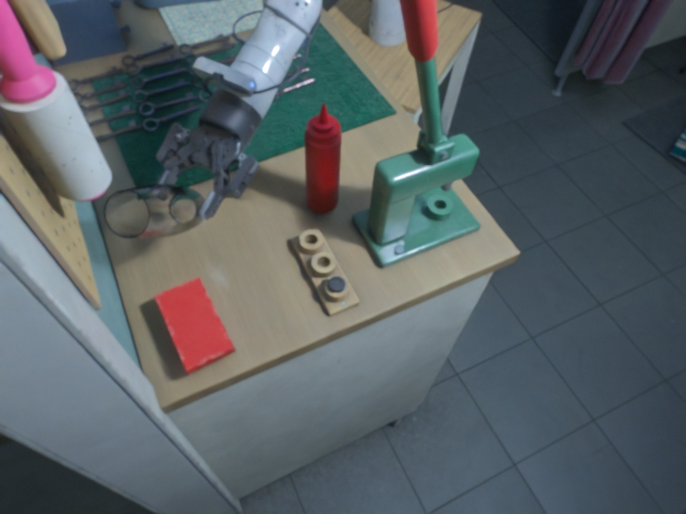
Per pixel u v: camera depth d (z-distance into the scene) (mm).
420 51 532
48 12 446
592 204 2056
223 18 1149
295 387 855
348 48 1114
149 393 633
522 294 1809
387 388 1137
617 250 1933
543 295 1810
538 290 1821
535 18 2763
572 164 2176
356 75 1056
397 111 1007
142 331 725
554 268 1876
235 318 742
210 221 838
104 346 487
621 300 1812
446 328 983
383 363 976
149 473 783
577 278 1859
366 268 800
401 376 1111
